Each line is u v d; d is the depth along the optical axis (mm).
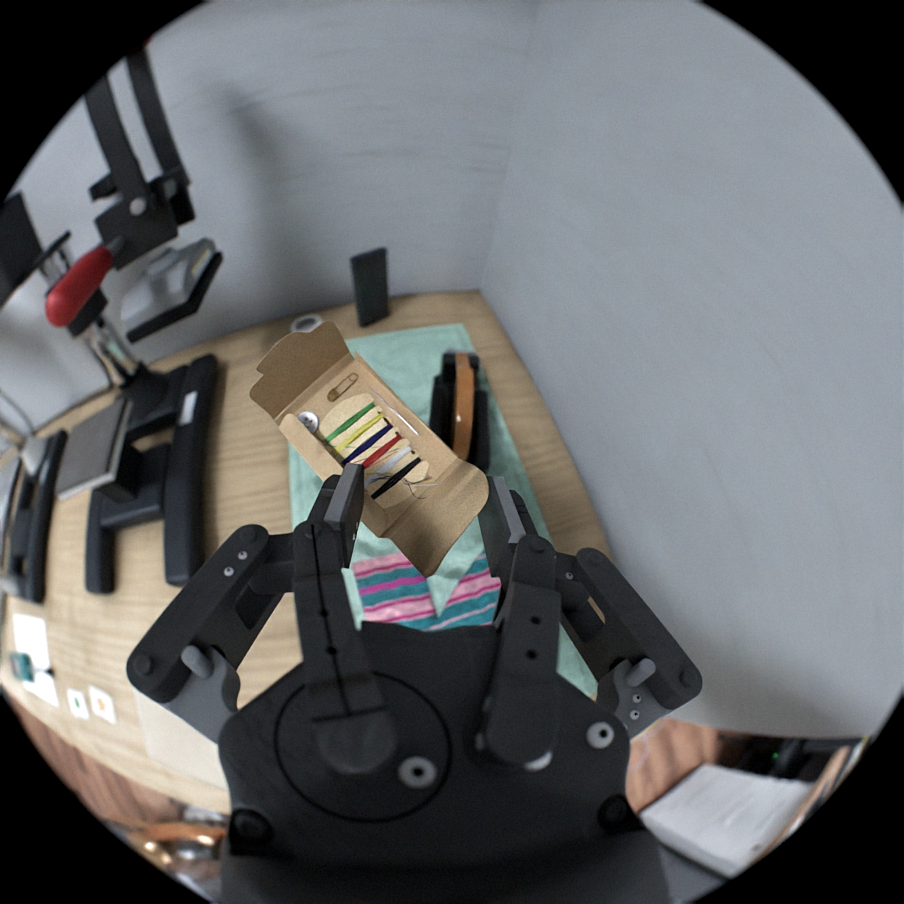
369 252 324
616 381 253
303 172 241
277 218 283
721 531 159
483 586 252
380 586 244
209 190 201
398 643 56
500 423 346
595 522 299
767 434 118
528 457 330
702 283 137
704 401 164
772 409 111
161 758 95
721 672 138
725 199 89
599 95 116
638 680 51
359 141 228
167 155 95
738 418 138
